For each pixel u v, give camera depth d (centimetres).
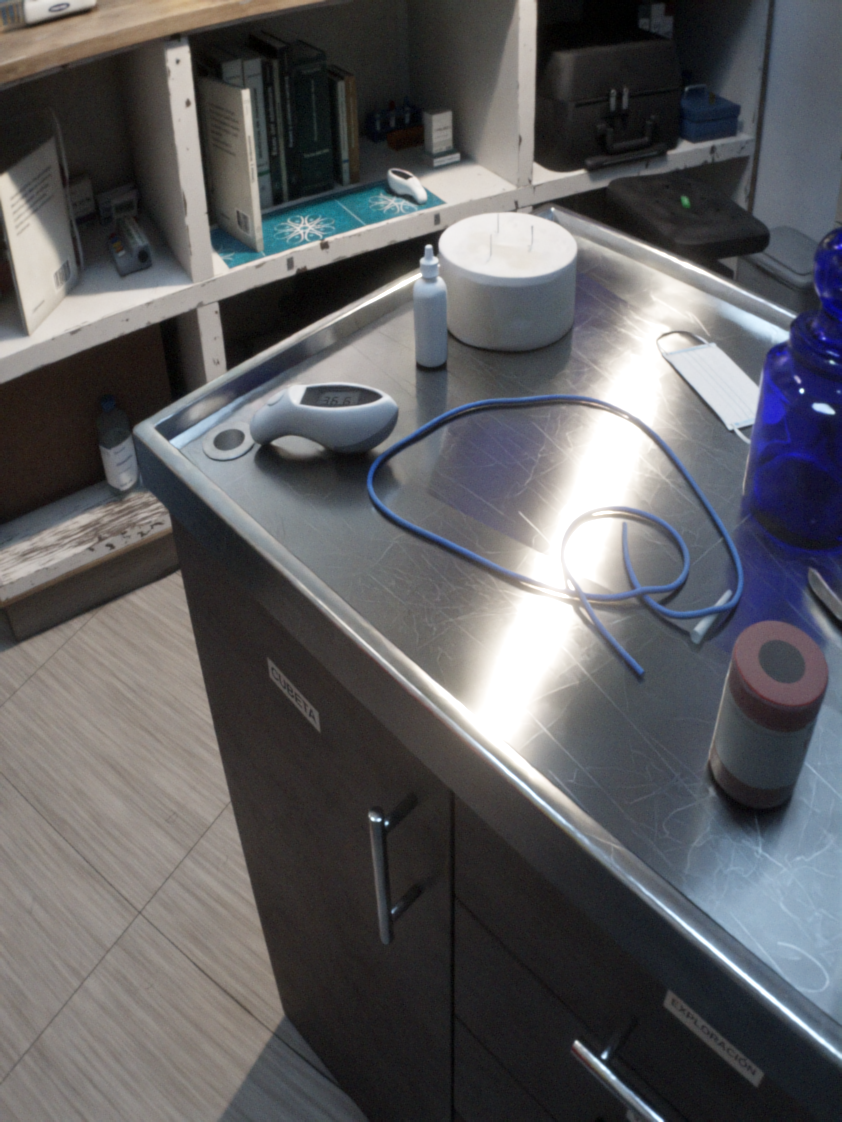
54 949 141.2
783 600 62.7
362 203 201.5
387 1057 99.7
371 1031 100.1
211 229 195.7
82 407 195.7
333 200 203.7
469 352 88.4
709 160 235.0
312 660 70.1
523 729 55.8
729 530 68.3
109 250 188.4
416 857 69.6
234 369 84.4
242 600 76.7
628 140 218.7
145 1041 130.6
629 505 70.8
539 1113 72.1
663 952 45.9
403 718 58.4
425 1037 86.2
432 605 63.7
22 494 196.0
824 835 48.8
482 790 54.1
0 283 175.2
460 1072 82.7
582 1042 52.7
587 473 73.9
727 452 75.6
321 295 214.2
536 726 55.9
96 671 186.6
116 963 139.9
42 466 196.1
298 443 78.2
